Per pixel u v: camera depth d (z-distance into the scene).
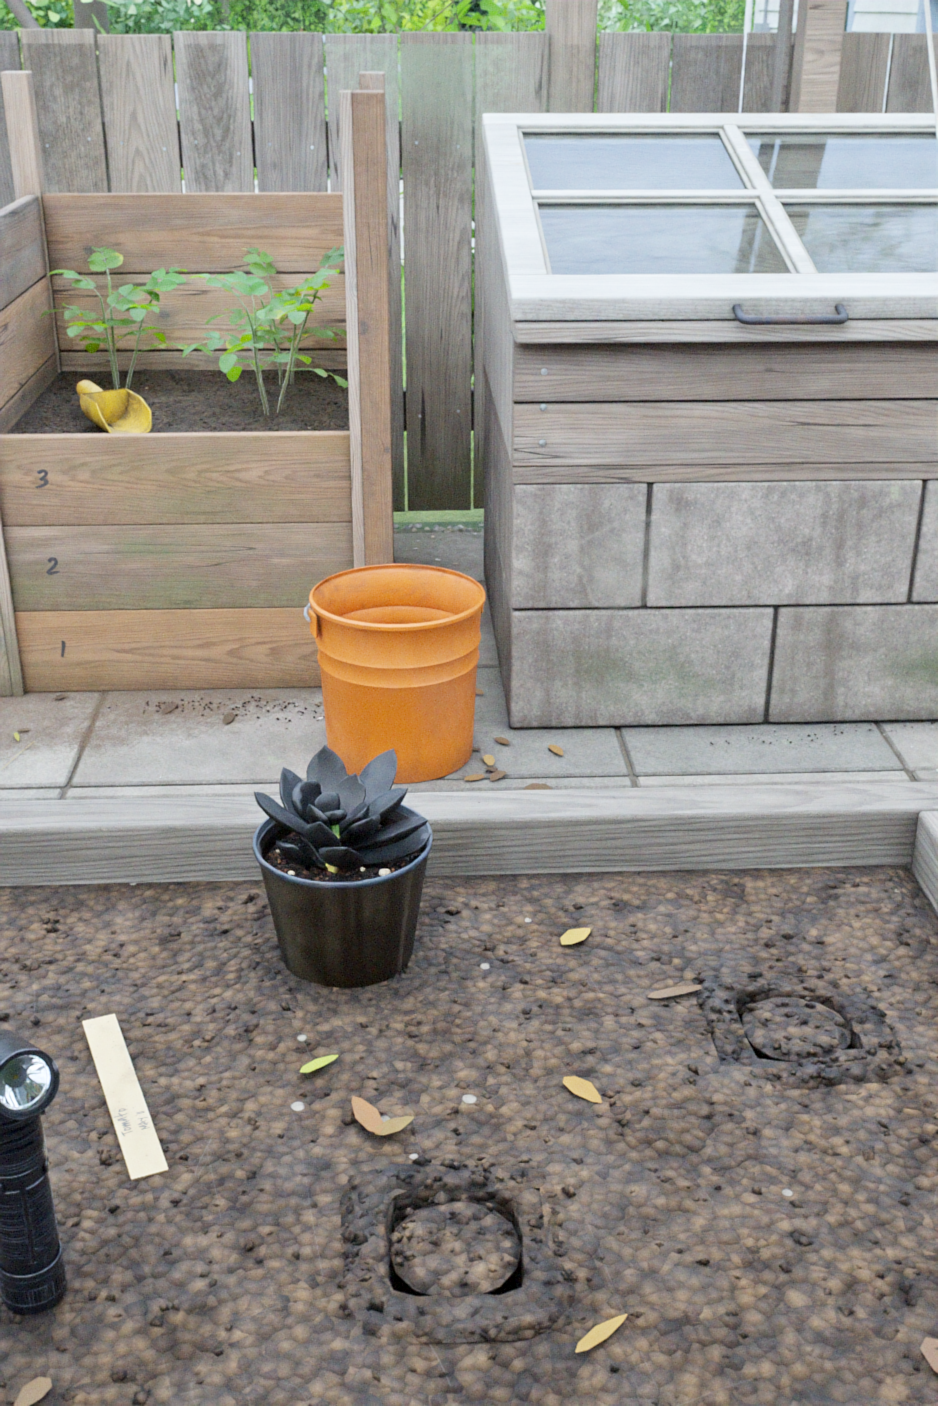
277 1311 0.634
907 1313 0.634
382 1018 0.819
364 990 0.840
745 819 0.955
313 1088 0.769
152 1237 0.670
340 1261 0.662
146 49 2.811
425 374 3.094
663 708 2.319
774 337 2.052
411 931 0.852
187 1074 0.778
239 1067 0.785
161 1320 0.630
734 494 2.179
